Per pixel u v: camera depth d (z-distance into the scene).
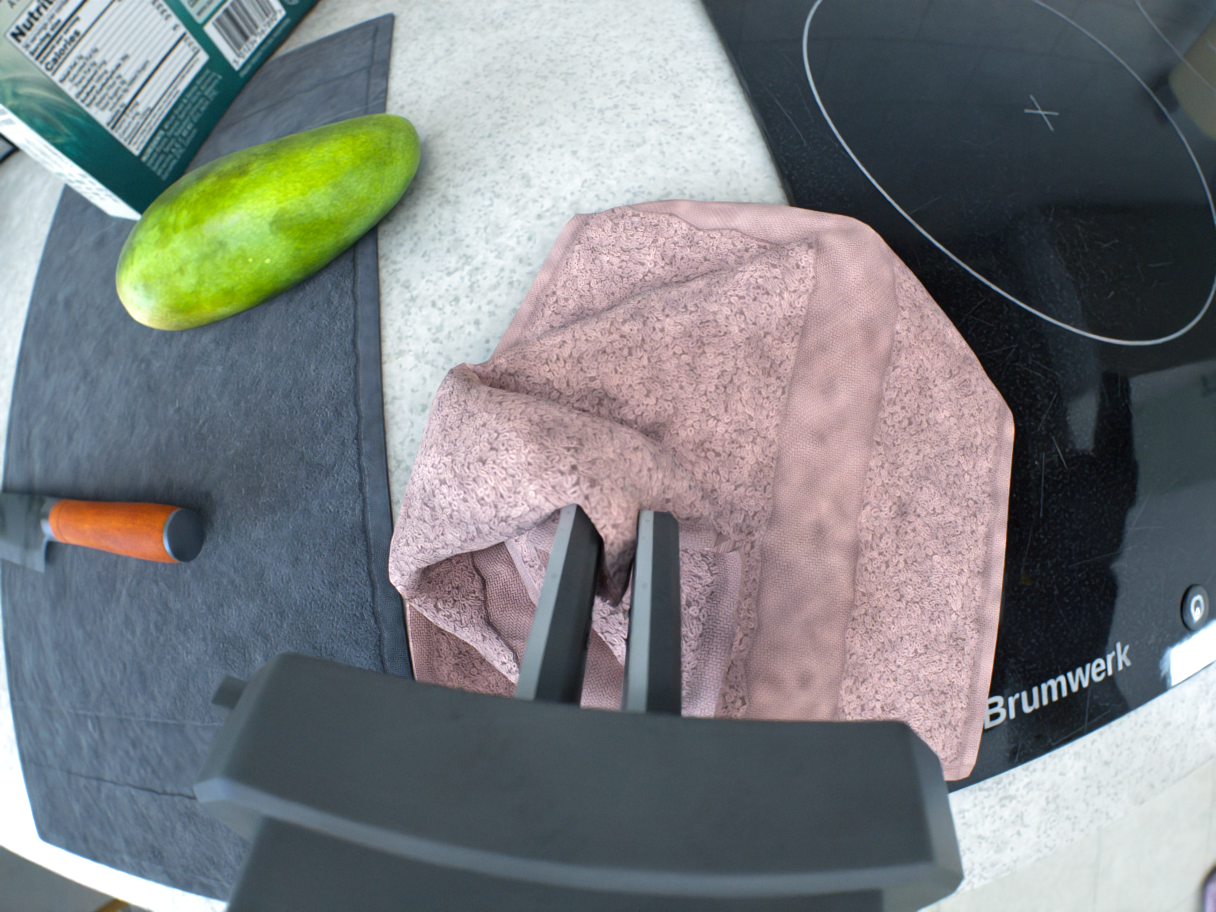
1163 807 0.803
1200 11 0.226
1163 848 0.773
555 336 0.171
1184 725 0.147
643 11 0.243
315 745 0.062
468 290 0.214
